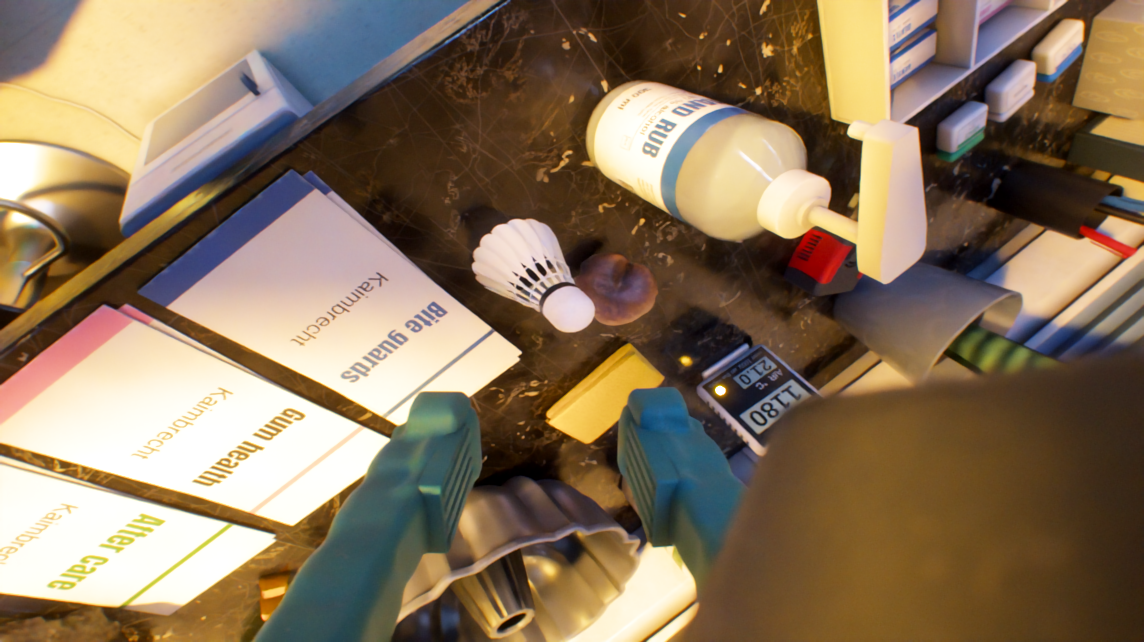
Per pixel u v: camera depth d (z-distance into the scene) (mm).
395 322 341
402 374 368
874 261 209
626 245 402
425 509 124
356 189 284
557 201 350
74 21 895
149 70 981
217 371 303
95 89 960
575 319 298
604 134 310
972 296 502
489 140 303
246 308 290
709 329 519
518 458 495
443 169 301
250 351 309
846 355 709
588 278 381
